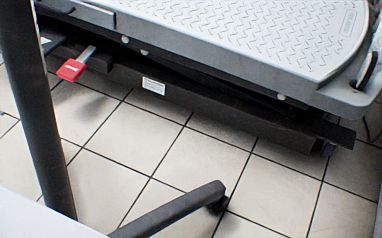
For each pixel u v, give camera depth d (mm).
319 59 975
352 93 946
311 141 1074
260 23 1051
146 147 1125
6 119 1141
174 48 1042
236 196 1046
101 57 1164
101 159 1082
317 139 1210
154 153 1113
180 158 1111
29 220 126
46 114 448
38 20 1328
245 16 1066
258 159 1136
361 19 1121
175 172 1078
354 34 1066
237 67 995
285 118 1105
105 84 1278
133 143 1129
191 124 1200
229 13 1071
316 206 1050
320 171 1129
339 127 1101
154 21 1015
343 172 1135
